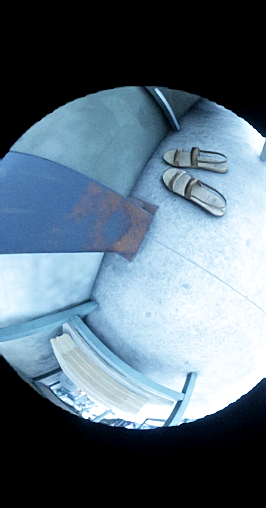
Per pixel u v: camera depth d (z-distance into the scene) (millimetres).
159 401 195
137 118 203
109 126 181
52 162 88
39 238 136
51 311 383
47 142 101
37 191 96
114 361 308
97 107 94
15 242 98
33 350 299
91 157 230
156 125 273
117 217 267
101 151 238
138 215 330
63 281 391
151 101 140
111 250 315
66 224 170
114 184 361
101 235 256
